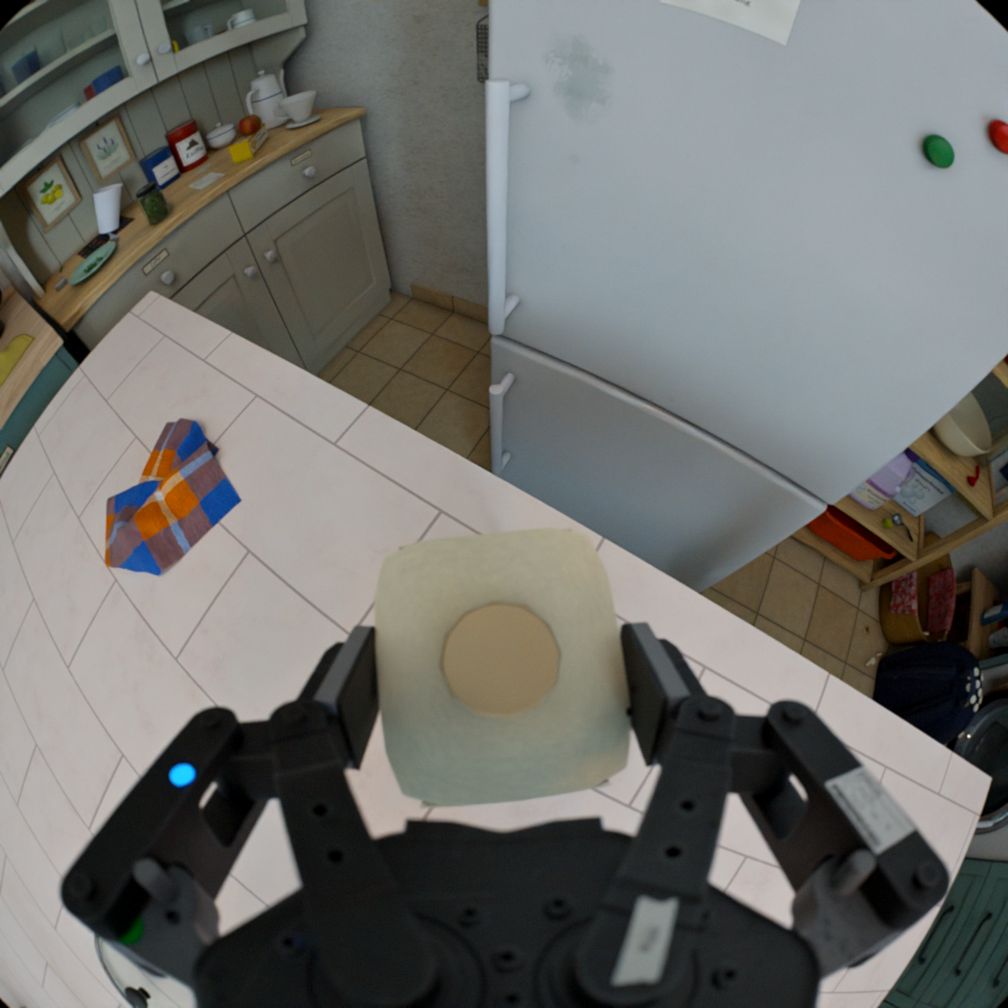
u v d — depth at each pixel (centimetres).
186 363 40.3
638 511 87.9
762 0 12.0
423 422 141.2
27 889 14.0
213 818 6.6
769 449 54.7
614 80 25.6
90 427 37.3
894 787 23.6
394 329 158.4
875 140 17.1
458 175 106.2
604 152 33.1
